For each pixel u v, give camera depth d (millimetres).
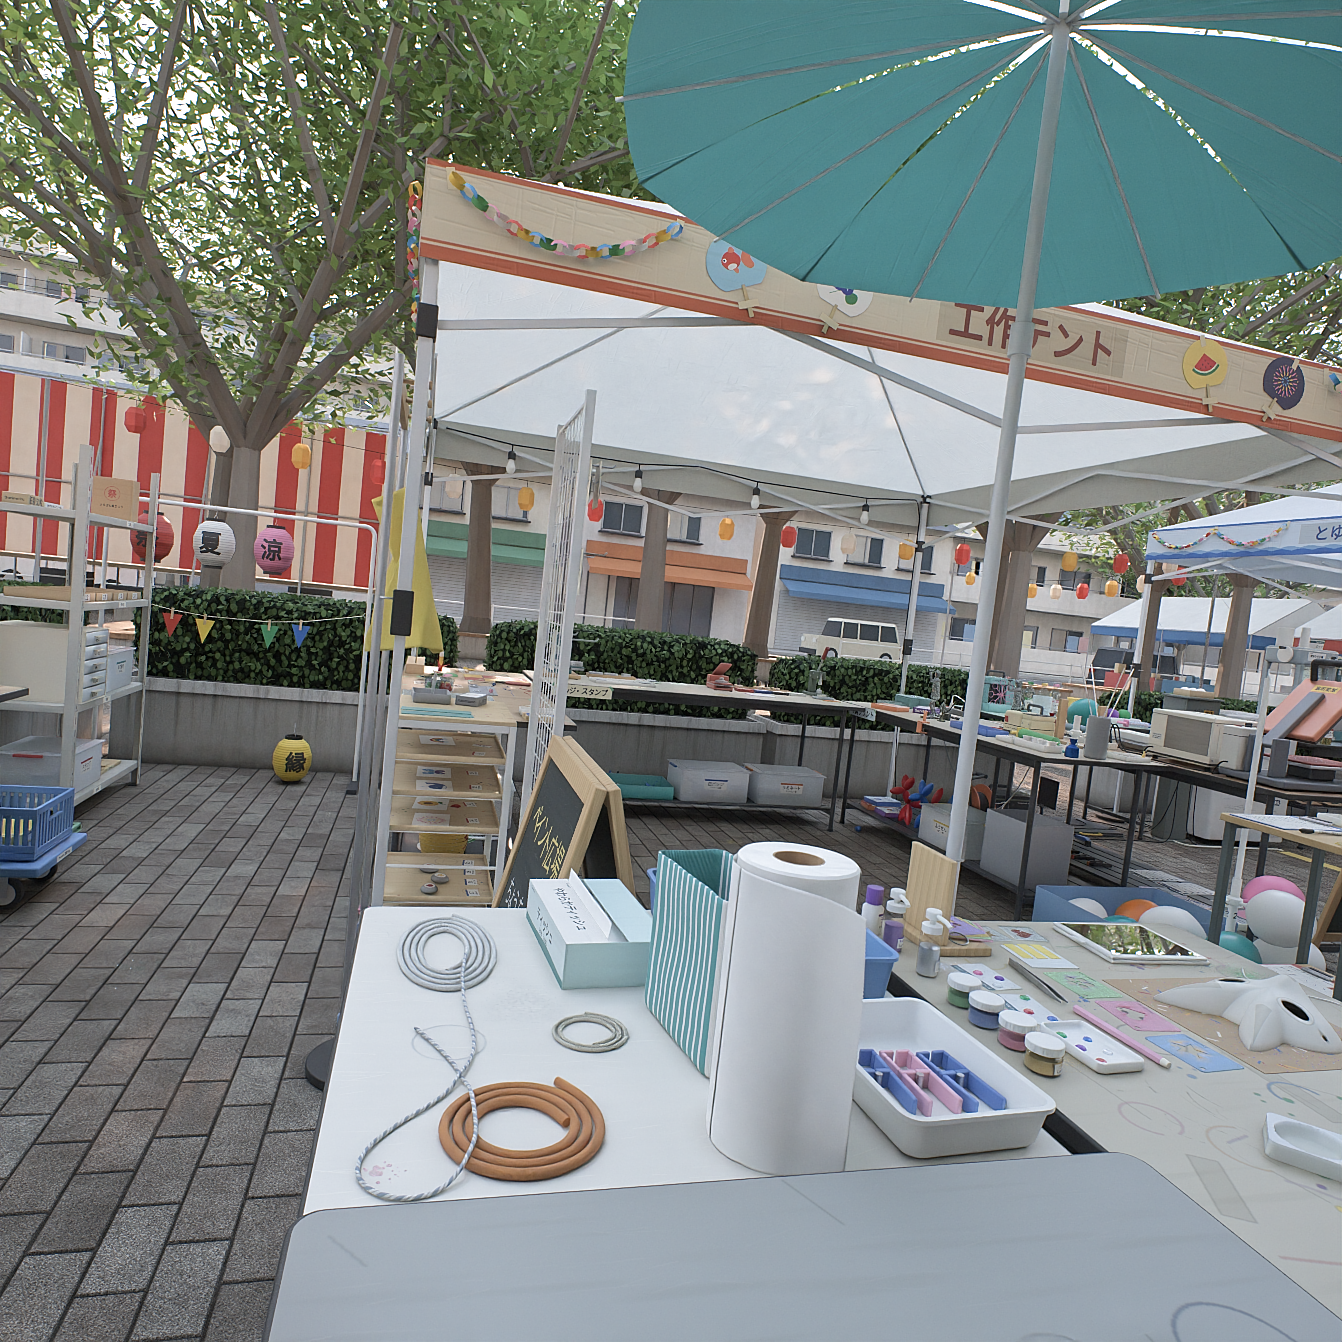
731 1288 498
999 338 2262
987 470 4825
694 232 2035
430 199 1884
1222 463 3508
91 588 4161
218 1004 2275
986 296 2048
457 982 929
